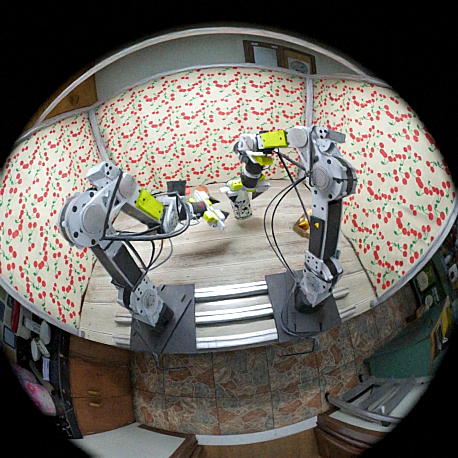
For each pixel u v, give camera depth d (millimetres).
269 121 638
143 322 366
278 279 502
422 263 177
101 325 457
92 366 544
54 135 179
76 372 391
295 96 469
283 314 431
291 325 399
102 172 160
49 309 292
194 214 481
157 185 945
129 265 258
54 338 365
